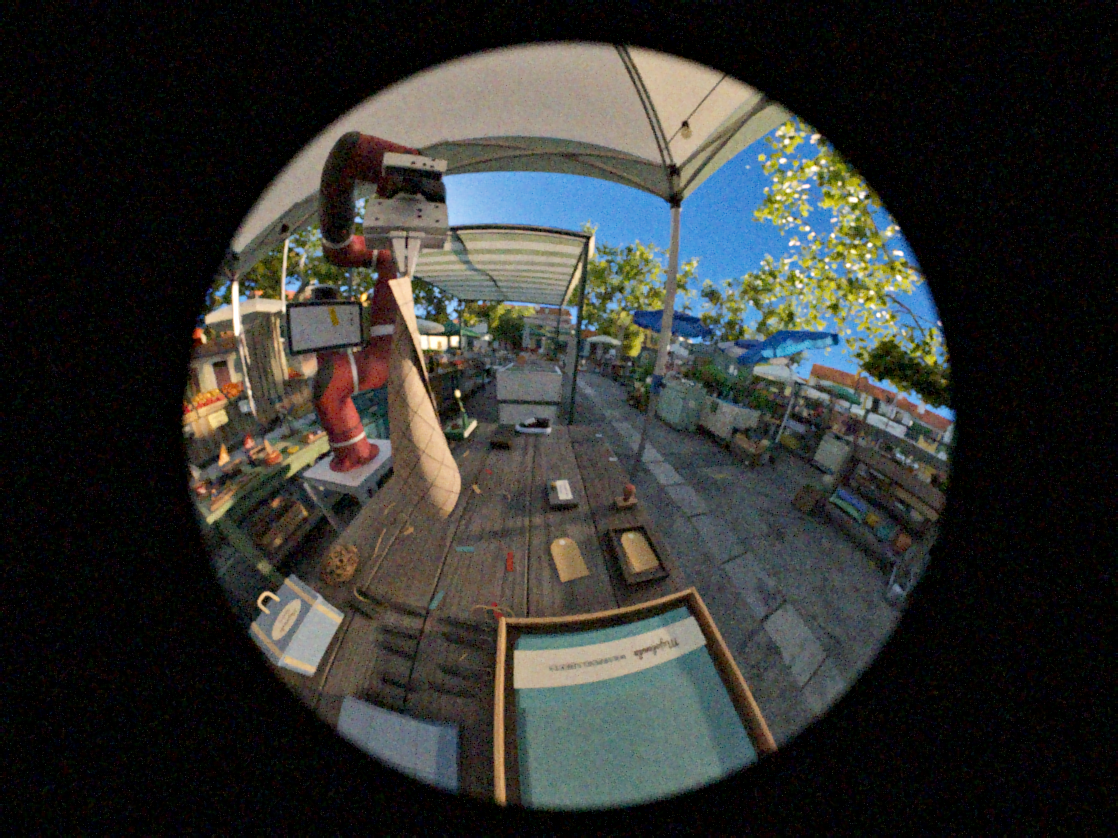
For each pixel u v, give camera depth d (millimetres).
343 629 98
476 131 248
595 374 10198
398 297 157
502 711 82
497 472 542
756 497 1575
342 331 360
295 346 236
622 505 437
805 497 1242
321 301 265
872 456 624
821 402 2073
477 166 361
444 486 273
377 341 436
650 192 471
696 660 131
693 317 3085
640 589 261
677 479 1906
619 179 442
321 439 719
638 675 128
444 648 142
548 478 514
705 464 2226
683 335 4536
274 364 429
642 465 2134
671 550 1102
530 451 674
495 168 381
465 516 376
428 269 1882
